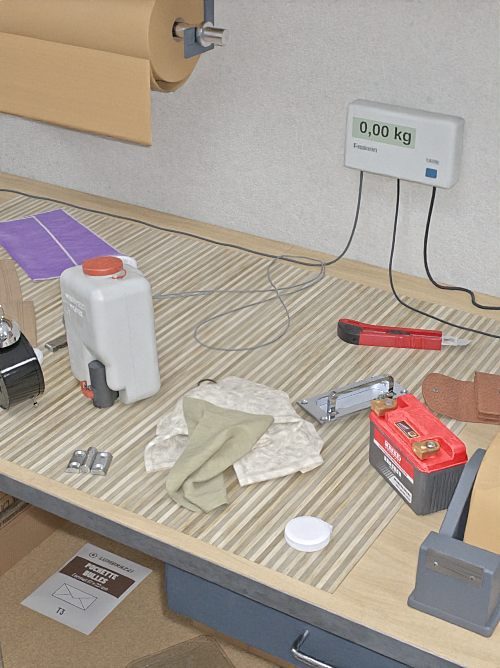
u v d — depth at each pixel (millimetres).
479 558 1090
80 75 1803
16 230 2005
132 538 1269
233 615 1296
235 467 1340
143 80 1741
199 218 2075
